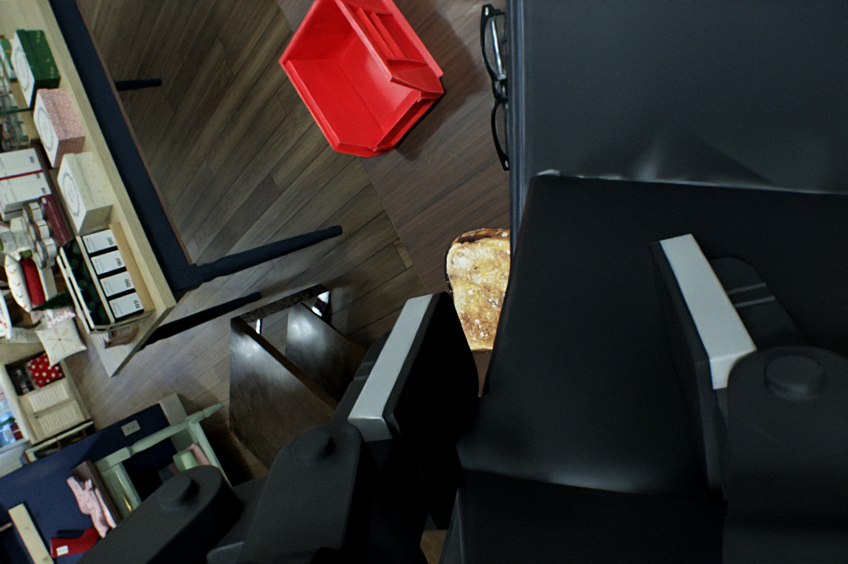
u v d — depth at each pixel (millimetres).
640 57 122
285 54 540
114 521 2697
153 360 3938
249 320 1970
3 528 2834
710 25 113
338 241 2106
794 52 110
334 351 2076
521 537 87
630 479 73
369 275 2052
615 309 101
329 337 2068
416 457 72
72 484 3058
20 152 1629
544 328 100
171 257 1606
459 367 97
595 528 80
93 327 1445
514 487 78
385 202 616
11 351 5842
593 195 137
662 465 73
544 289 109
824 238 112
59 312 5010
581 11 119
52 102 1489
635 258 114
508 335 100
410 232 606
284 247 1870
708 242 115
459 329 102
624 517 76
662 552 79
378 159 602
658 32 117
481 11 463
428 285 614
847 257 105
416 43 515
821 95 114
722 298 63
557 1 120
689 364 61
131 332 1685
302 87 546
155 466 3580
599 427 80
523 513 82
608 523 78
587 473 74
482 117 500
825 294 97
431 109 534
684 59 119
